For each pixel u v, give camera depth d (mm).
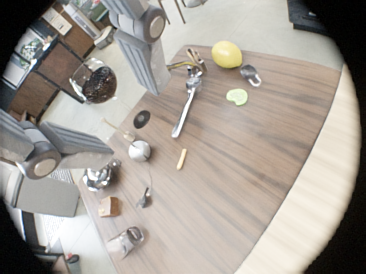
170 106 437
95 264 1191
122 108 1964
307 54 1078
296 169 235
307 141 243
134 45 54
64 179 1959
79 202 1617
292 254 184
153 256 284
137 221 334
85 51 3899
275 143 268
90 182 374
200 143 341
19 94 3293
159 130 418
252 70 339
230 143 309
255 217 236
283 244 195
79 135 65
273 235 206
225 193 274
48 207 1350
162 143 394
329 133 222
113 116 1988
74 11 2748
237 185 270
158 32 52
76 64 2113
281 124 276
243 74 349
